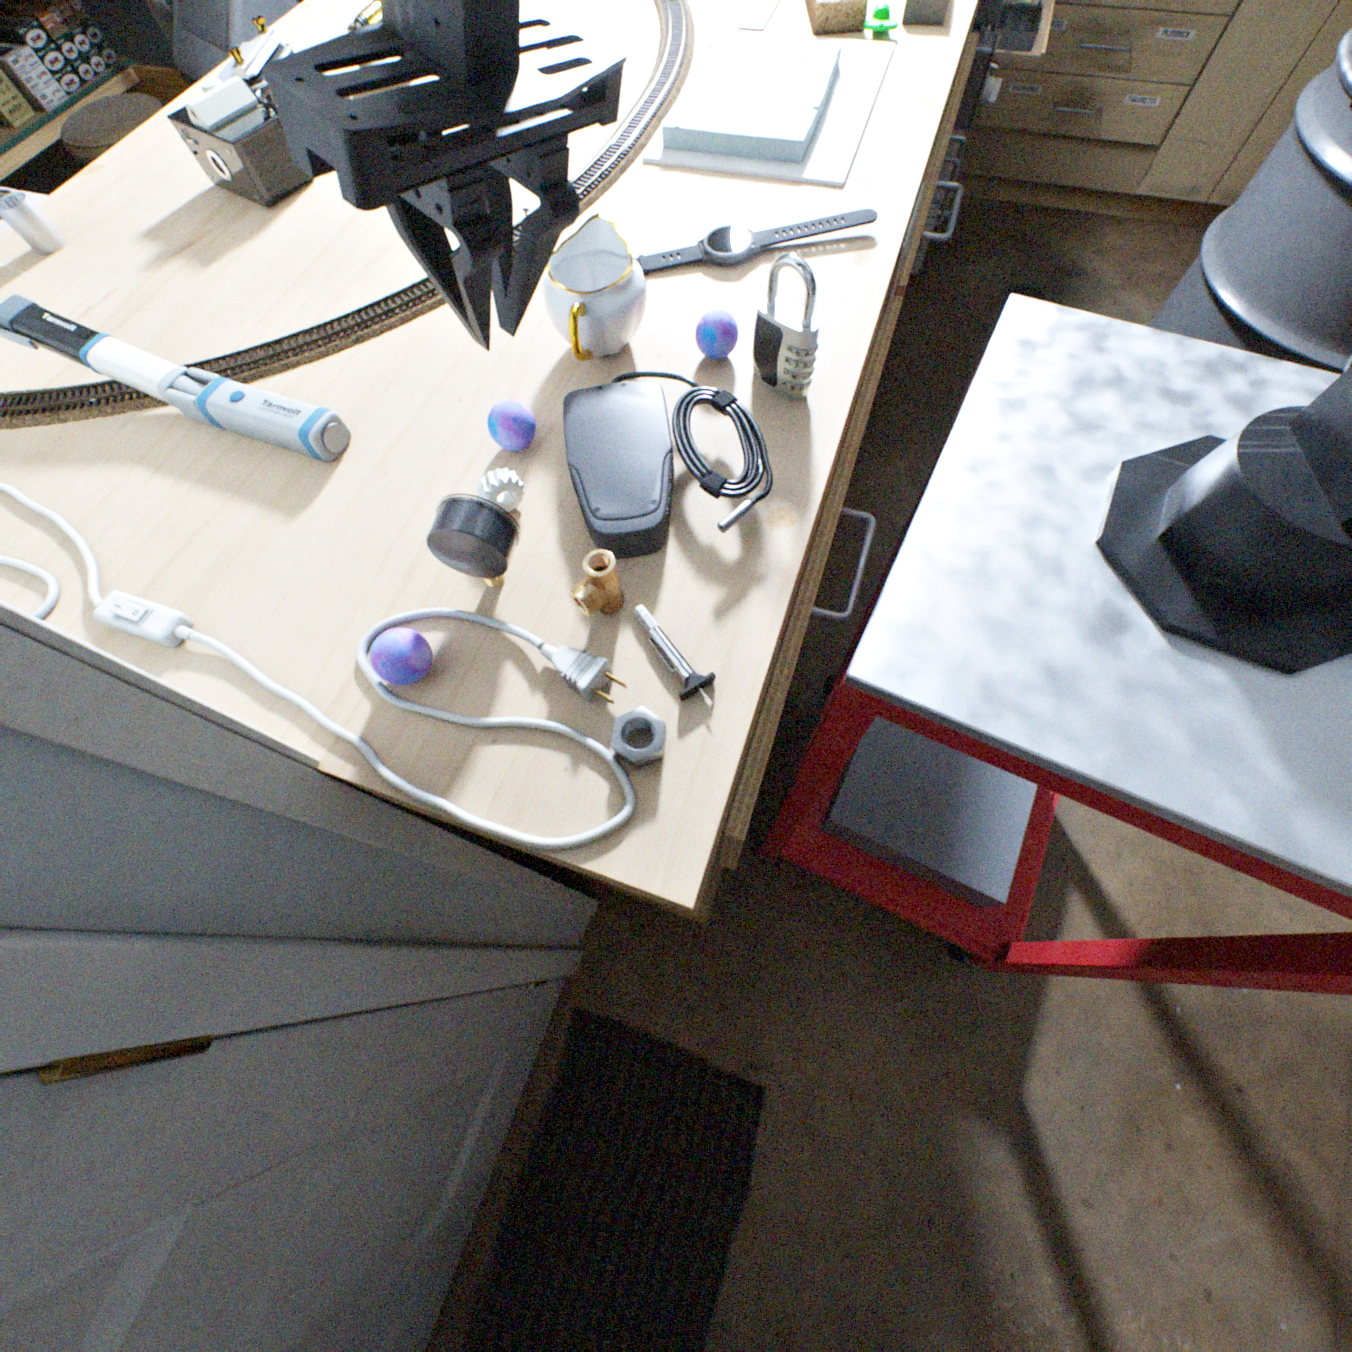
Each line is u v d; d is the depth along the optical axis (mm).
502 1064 987
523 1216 1089
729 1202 1082
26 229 600
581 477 421
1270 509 391
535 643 384
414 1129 715
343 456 480
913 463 1797
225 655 399
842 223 558
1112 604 458
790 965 1247
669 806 349
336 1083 508
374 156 206
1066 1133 1108
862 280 540
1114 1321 1000
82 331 490
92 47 1906
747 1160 1108
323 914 425
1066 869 1299
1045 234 2227
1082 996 1198
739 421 441
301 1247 537
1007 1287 1024
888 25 717
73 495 476
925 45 719
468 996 746
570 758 364
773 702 471
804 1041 1189
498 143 241
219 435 497
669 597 409
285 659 403
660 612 404
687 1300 1031
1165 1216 1052
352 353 532
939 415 1873
